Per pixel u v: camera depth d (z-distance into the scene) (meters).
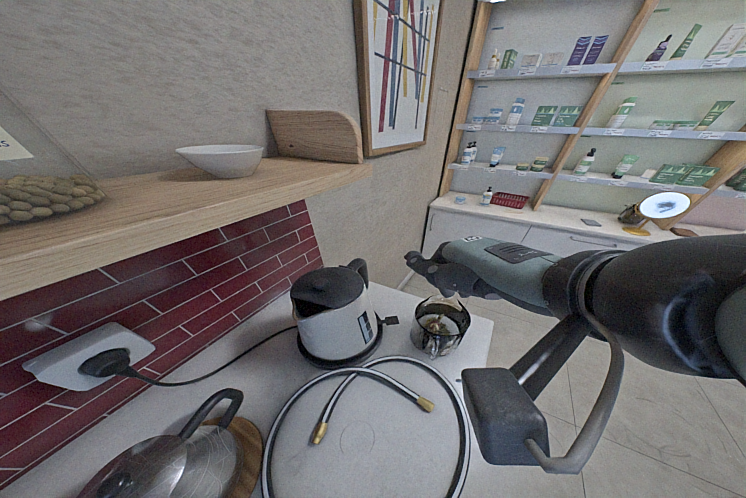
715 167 1.035
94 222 0.162
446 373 0.425
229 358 0.442
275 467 0.307
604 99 1.143
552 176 1.278
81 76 0.229
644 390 1.118
